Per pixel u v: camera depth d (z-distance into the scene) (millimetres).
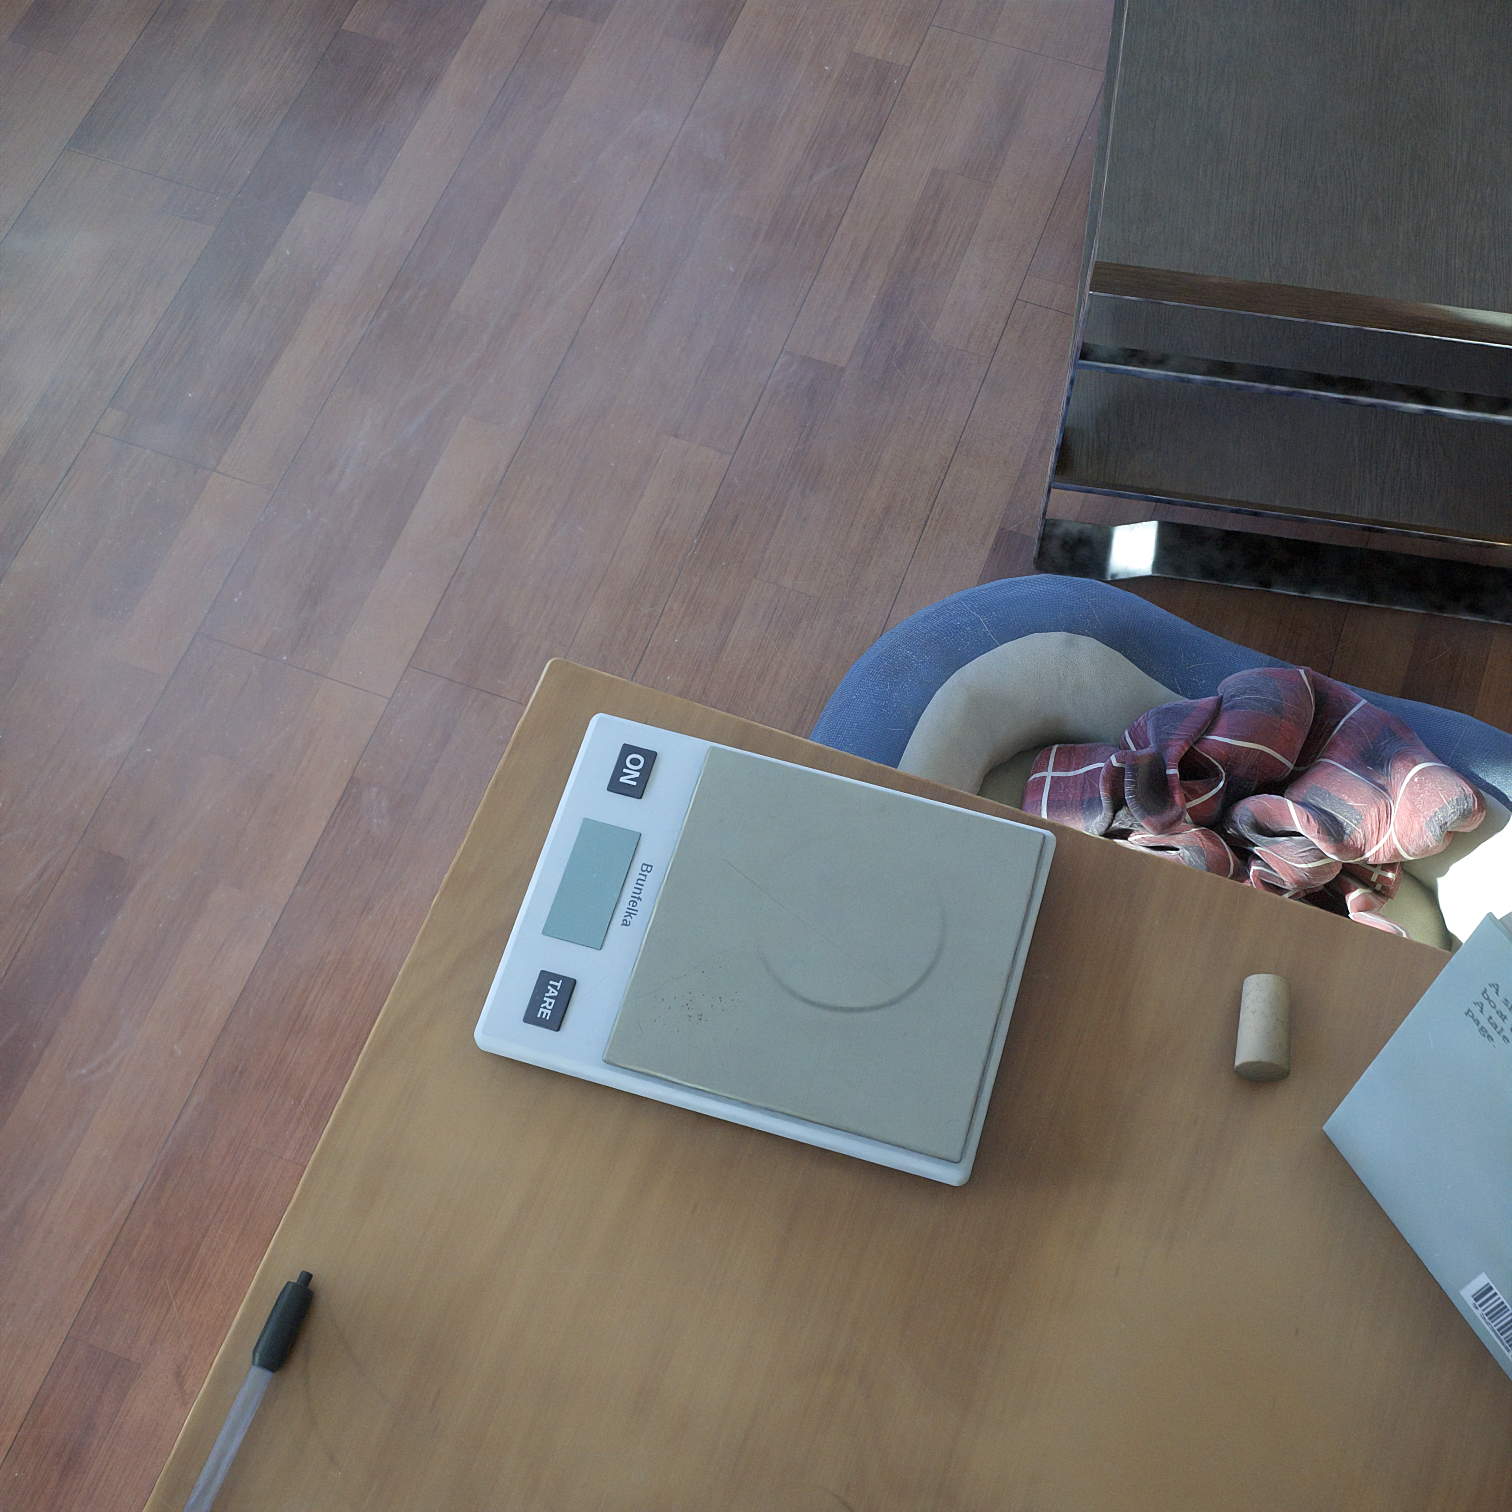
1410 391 1715
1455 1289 856
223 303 2164
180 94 2286
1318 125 1678
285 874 1890
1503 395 1906
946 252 2186
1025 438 2086
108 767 1937
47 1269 1739
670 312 2155
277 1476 839
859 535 2039
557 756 975
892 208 2212
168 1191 1766
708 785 941
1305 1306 865
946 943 907
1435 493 1862
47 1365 1705
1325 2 1735
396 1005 923
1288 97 1691
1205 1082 906
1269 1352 857
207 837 1906
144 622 2002
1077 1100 903
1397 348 1930
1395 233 1631
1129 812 1741
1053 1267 872
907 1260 874
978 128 2258
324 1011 1834
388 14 2334
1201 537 2000
